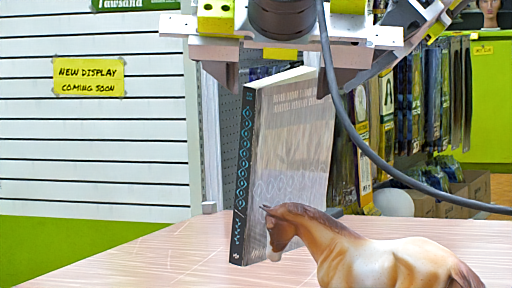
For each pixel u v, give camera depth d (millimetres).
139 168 4143
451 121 5371
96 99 4186
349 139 4123
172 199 4101
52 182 4311
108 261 1522
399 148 4581
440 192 690
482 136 7468
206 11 934
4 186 4408
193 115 3515
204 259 1511
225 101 3681
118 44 4119
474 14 7726
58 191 4304
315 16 944
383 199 4425
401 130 4569
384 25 1016
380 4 4374
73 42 4198
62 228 4316
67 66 4218
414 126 4607
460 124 5593
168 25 977
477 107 7459
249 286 1357
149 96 4106
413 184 694
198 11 934
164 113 4073
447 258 945
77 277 1438
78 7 4172
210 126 1836
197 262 1495
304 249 1545
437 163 5371
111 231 4225
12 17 4316
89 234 4268
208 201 1845
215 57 980
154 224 4144
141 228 4169
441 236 1585
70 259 4318
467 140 5577
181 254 1547
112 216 4216
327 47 744
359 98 4111
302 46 943
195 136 3521
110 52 4137
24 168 4358
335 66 980
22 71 4309
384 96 4352
